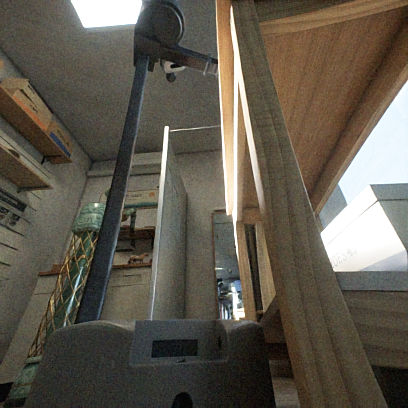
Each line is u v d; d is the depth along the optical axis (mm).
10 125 2616
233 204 1199
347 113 764
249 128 341
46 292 2398
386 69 627
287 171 276
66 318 1726
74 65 2762
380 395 173
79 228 2092
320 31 577
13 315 2503
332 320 194
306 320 196
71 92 3020
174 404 291
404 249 244
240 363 324
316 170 989
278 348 905
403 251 245
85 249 2046
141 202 3444
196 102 3134
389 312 203
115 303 2260
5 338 2433
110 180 3756
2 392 2095
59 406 285
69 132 3513
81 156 3731
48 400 295
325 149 890
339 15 486
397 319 200
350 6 477
